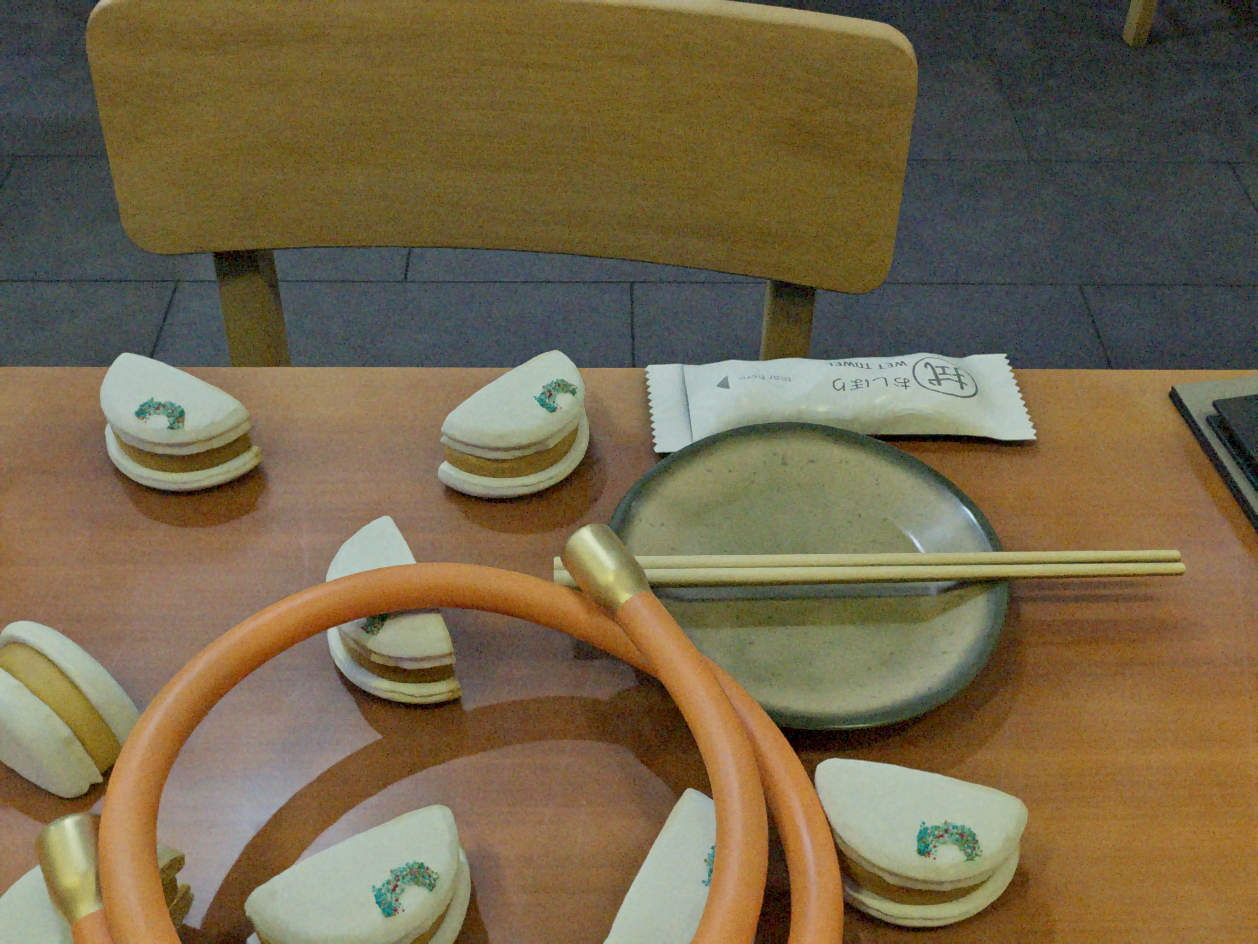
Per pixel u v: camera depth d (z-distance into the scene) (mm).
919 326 1861
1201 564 582
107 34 746
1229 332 1863
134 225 812
